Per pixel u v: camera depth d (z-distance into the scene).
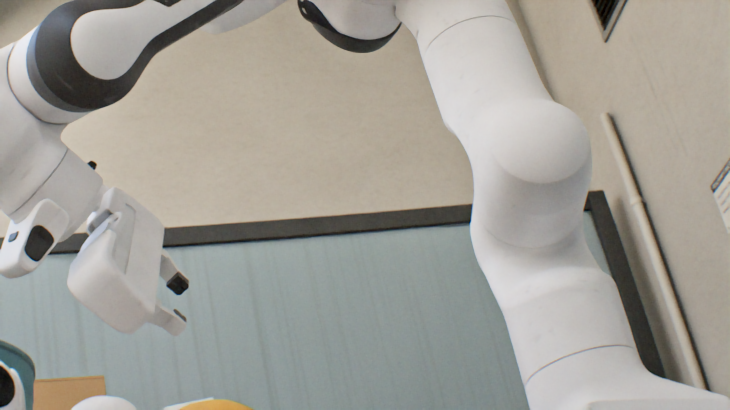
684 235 2.288
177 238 2.378
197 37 2.890
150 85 2.787
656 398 1.005
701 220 2.223
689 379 2.263
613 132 2.545
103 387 1.566
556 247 1.190
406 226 2.452
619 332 1.074
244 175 2.662
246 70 2.844
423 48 1.330
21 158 1.135
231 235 2.395
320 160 2.707
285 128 2.752
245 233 2.402
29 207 1.140
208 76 2.821
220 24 1.268
